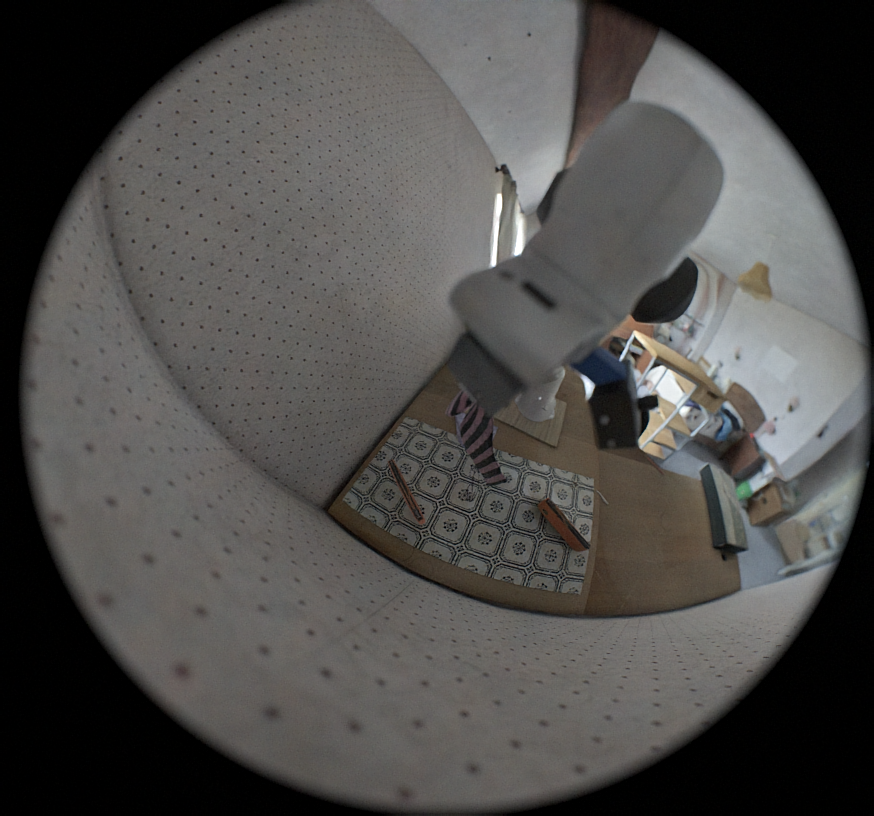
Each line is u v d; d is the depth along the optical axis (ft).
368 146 0.533
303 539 0.520
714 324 3.727
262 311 0.653
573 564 1.021
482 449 0.933
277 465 0.951
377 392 1.917
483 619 0.529
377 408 1.995
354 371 1.520
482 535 1.355
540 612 0.809
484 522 1.446
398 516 1.477
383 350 1.800
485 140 1.474
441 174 1.294
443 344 3.152
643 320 0.382
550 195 0.254
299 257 0.710
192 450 0.244
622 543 1.026
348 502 1.524
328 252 0.863
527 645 0.272
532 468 1.841
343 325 1.248
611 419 0.308
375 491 1.646
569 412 2.459
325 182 0.536
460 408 0.795
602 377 0.345
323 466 1.404
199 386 0.414
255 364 0.709
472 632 0.360
